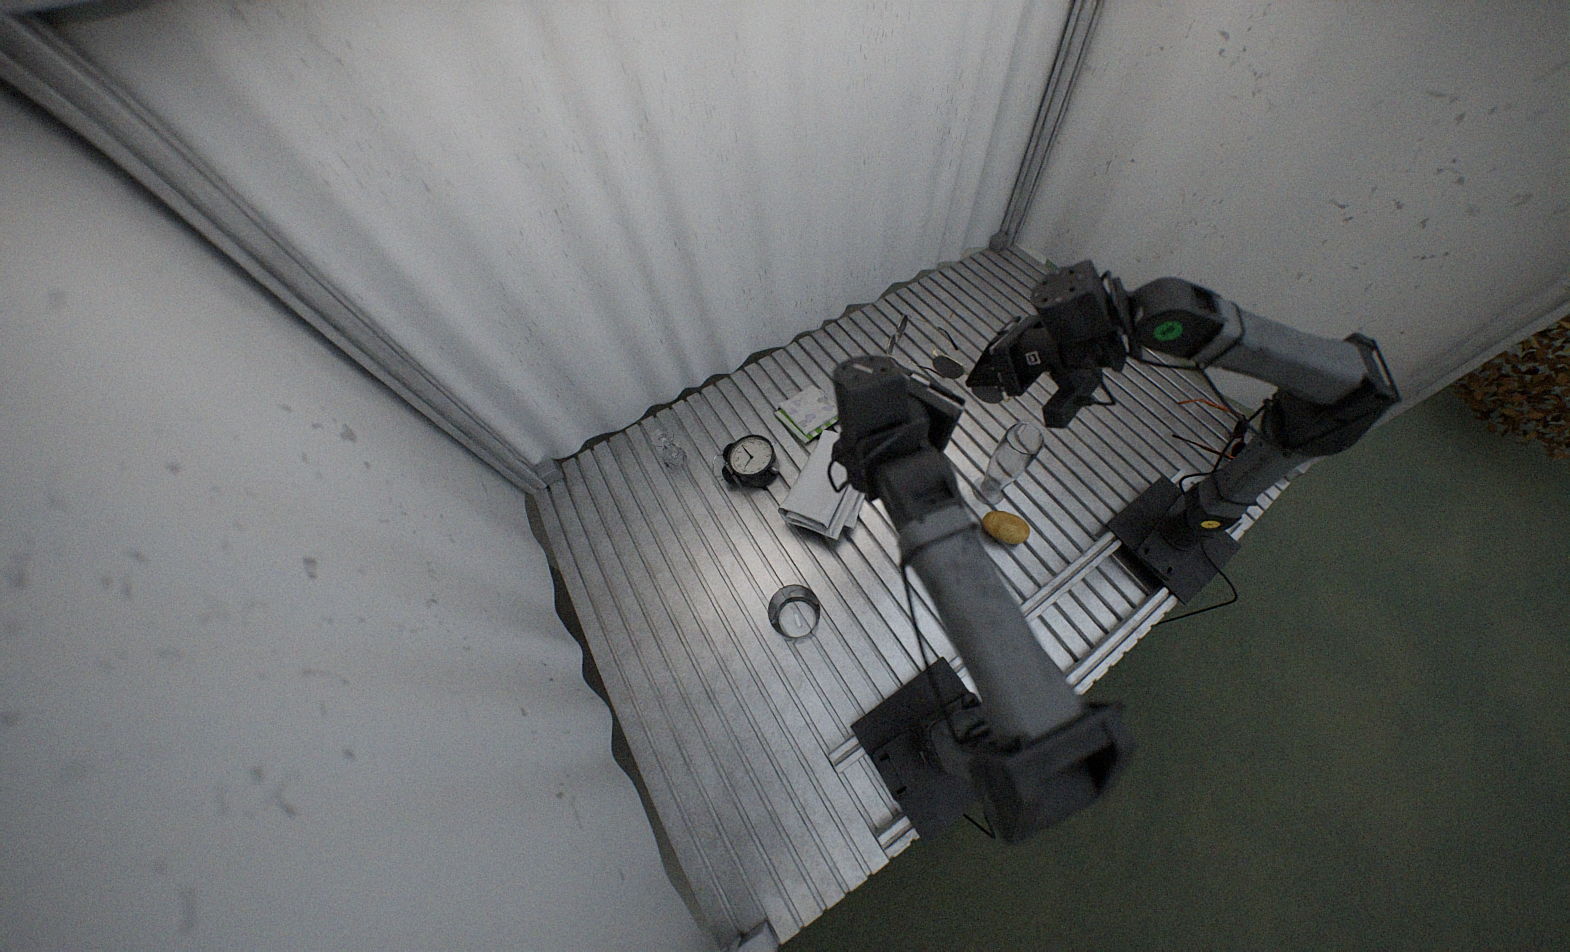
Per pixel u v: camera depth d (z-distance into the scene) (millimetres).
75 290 256
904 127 835
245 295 431
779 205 813
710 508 919
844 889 611
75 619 191
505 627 597
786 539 867
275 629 305
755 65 609
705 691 742
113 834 166
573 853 465
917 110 831
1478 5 435
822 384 1047
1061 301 444
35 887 141
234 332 389
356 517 455
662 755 697
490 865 357
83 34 284
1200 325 420
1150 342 456
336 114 417
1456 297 580
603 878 485
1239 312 420
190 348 331
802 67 646
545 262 661
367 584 406
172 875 174
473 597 580
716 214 772
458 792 378
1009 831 295
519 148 543
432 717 388
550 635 708
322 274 504
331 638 349
